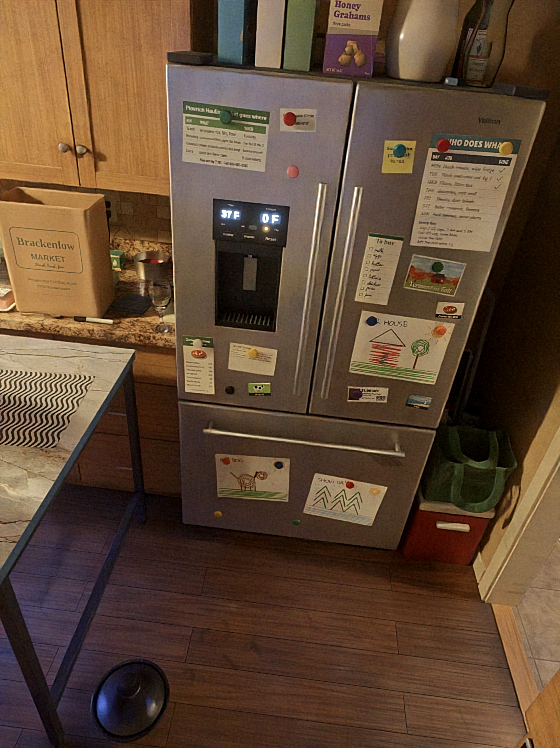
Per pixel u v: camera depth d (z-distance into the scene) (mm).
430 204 1326
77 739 1548
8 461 1285
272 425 1790
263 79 1204
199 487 1997
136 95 1633
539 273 1907
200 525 2219
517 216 2066
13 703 1614
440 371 1606
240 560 2114
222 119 1250
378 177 1303
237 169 1322
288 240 1415
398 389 1658
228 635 1850
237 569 2078
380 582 2081
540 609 2037
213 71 1204
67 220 1637
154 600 1938
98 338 1803
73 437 1377
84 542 2126
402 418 1722
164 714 1623
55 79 1621
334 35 1295
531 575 1924
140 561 2073
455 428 1944
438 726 1657
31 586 1946
